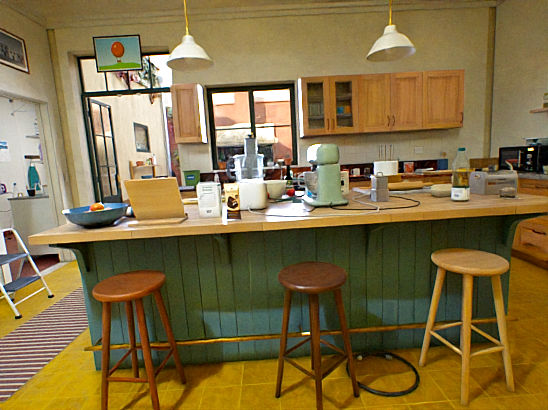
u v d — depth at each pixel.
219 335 1.740
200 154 3.973
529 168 3.033
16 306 2.674
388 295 1.734
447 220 1.681
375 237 1.633
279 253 1.680
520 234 3.008
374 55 1.870
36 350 1.978
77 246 1.565
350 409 1.381
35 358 1.893
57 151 3.767
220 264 1.680
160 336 1.731
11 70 3.150
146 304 1.702
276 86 4.067
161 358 1.751
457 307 1.758
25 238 3.945
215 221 1.438
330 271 1.388
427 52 3.877
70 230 1.426
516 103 3.614
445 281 1.732
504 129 3.819
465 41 3.870
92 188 4.141
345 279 1.301
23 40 3.316
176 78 3.838
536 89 3.340
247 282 1.699
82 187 4.000
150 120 6.810
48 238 1.346
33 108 6.857
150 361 1.325
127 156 5.543
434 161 4.060
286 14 3.737
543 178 2.693
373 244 1.647
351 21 3.798
